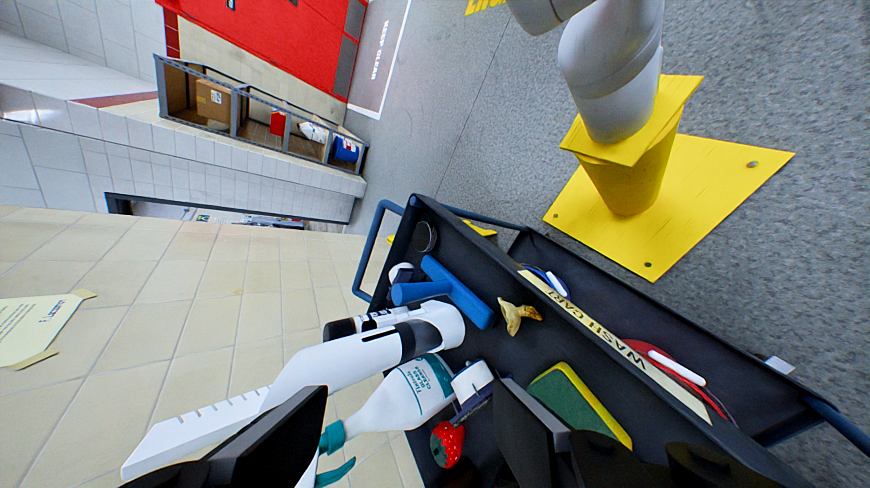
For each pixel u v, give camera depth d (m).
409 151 2.041
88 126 1.439
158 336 0.530
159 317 0.565
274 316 0.702
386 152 2.436
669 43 0.735
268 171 2.143
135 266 0.651
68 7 2.087
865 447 0.324
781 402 0.470
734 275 0.605
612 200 0.607
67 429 0.368
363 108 3.141
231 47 2.777
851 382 0.479
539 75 1.088
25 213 0.648
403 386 0.345
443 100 1.686
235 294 0.711
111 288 0.575
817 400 0.424
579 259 0.783
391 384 0.347
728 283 0.612
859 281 0.479
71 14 2.112
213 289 0.693
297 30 3.020
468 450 0.369
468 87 1.479
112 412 0.403
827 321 0.503
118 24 2.273
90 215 0.733
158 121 1.671
